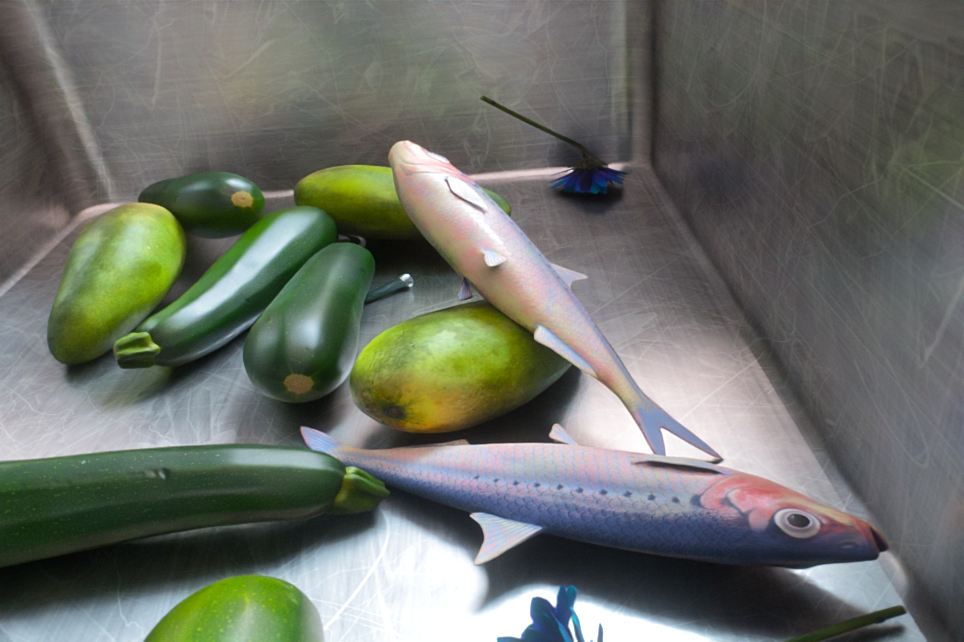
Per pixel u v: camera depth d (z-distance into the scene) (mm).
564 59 775
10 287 674
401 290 615
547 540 378
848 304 378
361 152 809
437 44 768
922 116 301
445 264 649
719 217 579
